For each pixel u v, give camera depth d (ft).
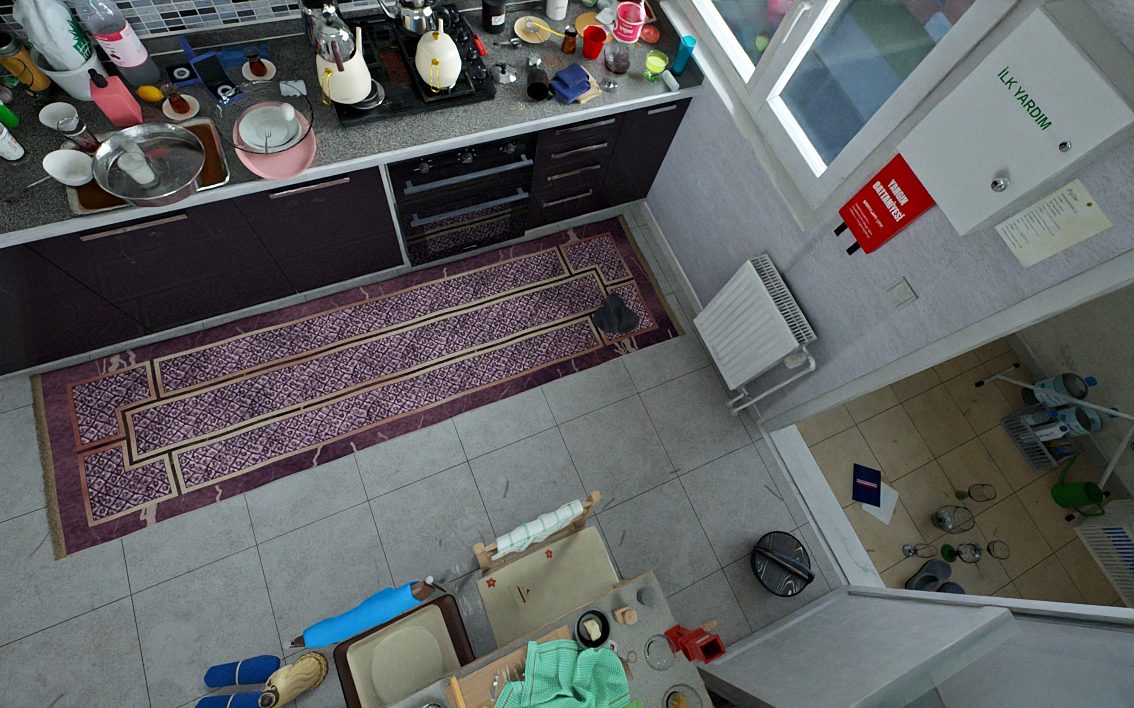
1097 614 4.655
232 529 7.084
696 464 8.484
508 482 7.898
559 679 4.786
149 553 6.833
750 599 7.877
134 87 5.872
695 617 7.659
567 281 9.262
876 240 5.506
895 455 9.137
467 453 7.949
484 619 7.201
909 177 4.964
